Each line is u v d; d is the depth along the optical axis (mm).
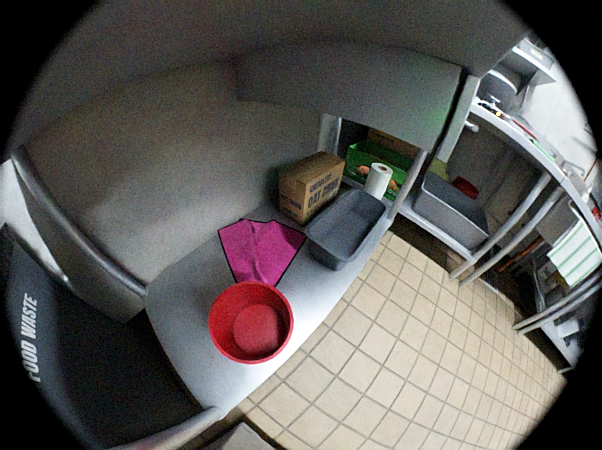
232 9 60
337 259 516
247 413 406
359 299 768
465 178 963
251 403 437
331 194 798
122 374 212
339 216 730
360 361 572
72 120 113
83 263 261
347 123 1035
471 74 88
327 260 568
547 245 483
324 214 608
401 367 535
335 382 515
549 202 226
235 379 339
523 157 472
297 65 222
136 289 411
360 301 761
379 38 109
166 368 443
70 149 140
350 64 174
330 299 523
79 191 203
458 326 627
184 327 413
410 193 999
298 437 350
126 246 391
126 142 265
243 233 669
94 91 106
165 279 509
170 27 57
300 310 495
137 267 454
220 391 308
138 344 393
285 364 562
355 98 207
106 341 242
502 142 590
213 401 283
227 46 177
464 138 814
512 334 486
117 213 328
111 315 392
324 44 170
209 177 547
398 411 395
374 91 182
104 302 355
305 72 224
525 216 632
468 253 682
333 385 506
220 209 669
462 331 603
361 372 539
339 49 165
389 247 991
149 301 442
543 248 524
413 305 738
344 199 684
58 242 173
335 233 707
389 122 198
